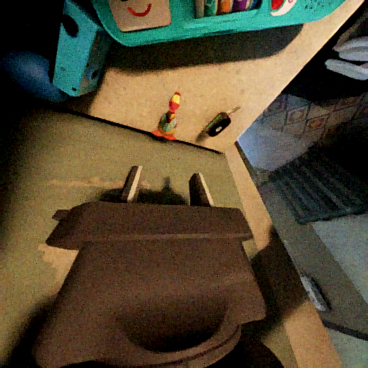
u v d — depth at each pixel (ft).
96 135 0.887
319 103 2.741
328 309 2.898
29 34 0.594
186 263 0.193
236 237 0.248
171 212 0.242
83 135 0.845
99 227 0.191
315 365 0.439
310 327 0.513
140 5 0.445
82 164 0.687
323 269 3.197
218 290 0.178
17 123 0.736
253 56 0.646
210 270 0.194
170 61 0.667
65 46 0.508
